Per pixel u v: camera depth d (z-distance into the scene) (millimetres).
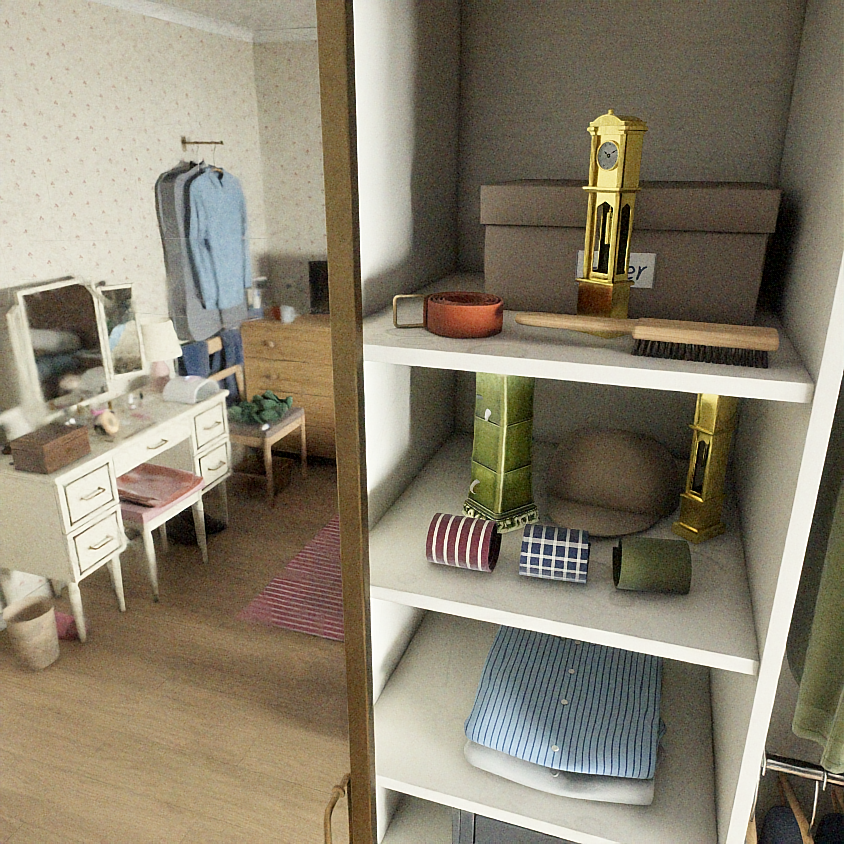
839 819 1165
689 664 1154
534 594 829
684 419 1179
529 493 982
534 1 1049
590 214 761
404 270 982
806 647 894
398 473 1053
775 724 1307
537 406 1253
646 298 849
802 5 951
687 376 652
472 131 1137
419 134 977
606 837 861
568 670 1068
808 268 716
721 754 910
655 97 1040
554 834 882
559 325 733
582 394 1220
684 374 652
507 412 918
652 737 913
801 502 652
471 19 1084
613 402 1207
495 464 945
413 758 973
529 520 985
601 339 767
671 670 1140
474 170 1156
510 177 1141
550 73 1074
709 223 796
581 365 680
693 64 1012
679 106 1034
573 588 841
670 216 807
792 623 949
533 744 923
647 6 1007
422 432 1140
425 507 1033
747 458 998
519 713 976
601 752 903
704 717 1045
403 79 902
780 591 686
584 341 759
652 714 968
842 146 626
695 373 649
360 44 776
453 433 1306
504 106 1110
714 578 862
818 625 794
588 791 904
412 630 1212
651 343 704
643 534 961
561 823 879
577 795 904
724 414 887
